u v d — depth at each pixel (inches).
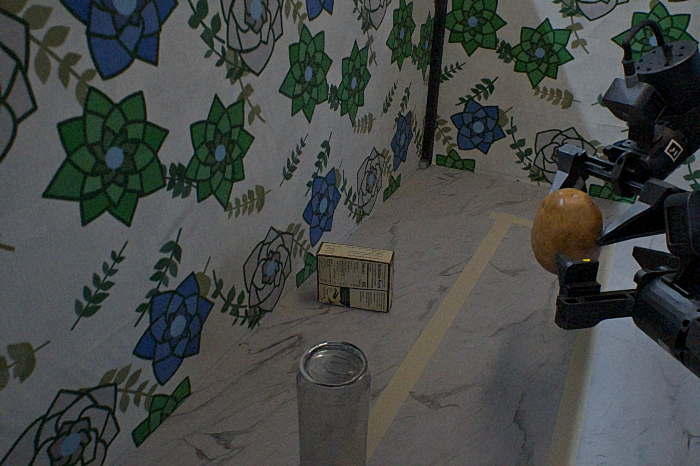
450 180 49.68
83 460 21.75
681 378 29.14
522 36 44.54
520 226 42.76
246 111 25.93
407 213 44.09
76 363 20.27
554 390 28.17
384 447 24.91
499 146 49.23
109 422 22.56
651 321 17.47
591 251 22.79
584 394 27.98
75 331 19.88
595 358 30.28
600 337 31.79
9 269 17.01
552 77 44.91
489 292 35.25
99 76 18.28
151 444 24.72
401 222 42.80
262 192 28.80
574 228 22.33
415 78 45.45
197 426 25.63
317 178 33.99
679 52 23.12
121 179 20.14
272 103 27.70
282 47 27.34
